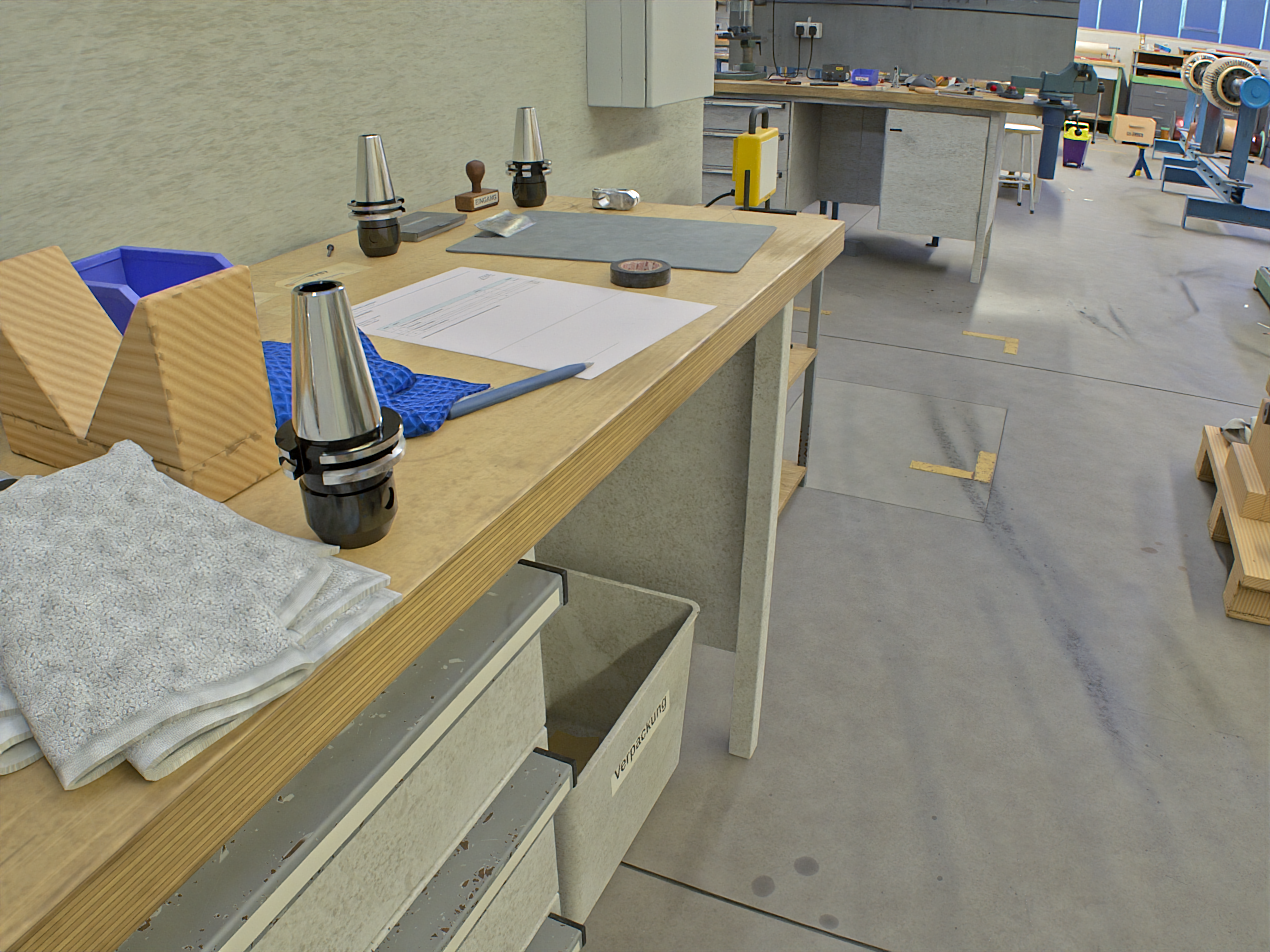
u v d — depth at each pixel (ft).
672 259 3.160
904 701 5.512
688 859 4.495
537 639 2.125
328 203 3.615
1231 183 17.697
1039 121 19.460
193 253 2.404
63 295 1.806
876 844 4.545
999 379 10.253
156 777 1.039
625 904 4.258
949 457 8.475
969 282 13.911
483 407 2.028
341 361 1.379
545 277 3.000
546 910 2.526
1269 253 16.800
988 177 13.123
